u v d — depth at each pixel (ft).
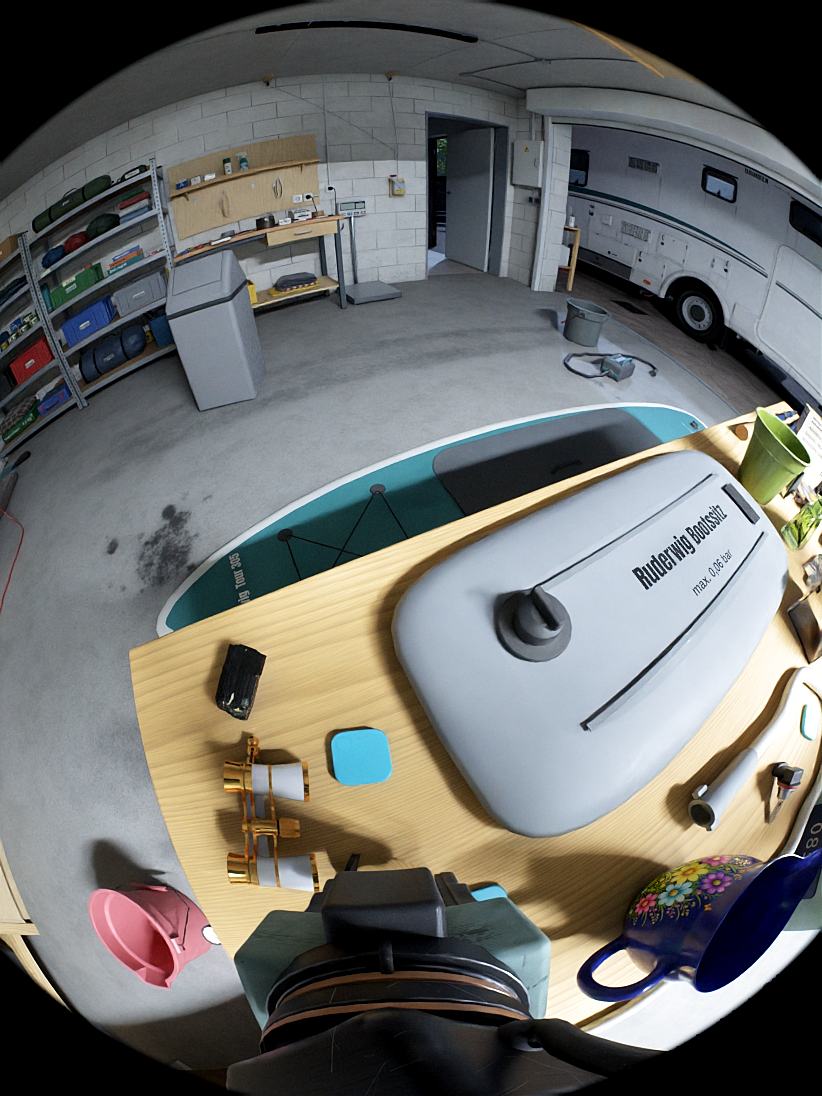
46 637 3.389
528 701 0.712
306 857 0.545
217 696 0.752
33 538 4.399
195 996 1.075
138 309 5.943
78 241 3.520
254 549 4.041
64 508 4.746
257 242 7.159
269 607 0.961
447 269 11.298
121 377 7.566
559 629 0.732
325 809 0.679
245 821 0.581
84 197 2.575
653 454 1.314
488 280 10.455
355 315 8.107
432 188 11.831
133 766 2.673
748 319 6.361
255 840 0.566
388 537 4.094
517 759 0.653
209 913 0.483
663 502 1.008
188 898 1.940
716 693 0.682
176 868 2.120
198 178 4.486
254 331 5.618
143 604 3.730
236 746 0.752
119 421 6.115
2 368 4.974
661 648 0.749
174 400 6.267
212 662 0.870
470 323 7.722
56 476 5.318
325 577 1.011
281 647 0.898
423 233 8.733
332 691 0.837
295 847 0.621
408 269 9.721
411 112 4.665
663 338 8.755
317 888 0.494
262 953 0.168
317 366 6.499
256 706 0.811
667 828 0.572
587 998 0.287
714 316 7.937
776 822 0.450
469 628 0.810
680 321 9.532
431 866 0.601
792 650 0.777
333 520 4.230
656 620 0.791
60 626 3.500
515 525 1.003
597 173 7.485
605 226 9.382
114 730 2.860
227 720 0.787
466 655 0.779
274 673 0.860
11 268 2.902
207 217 5.770
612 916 0.456
